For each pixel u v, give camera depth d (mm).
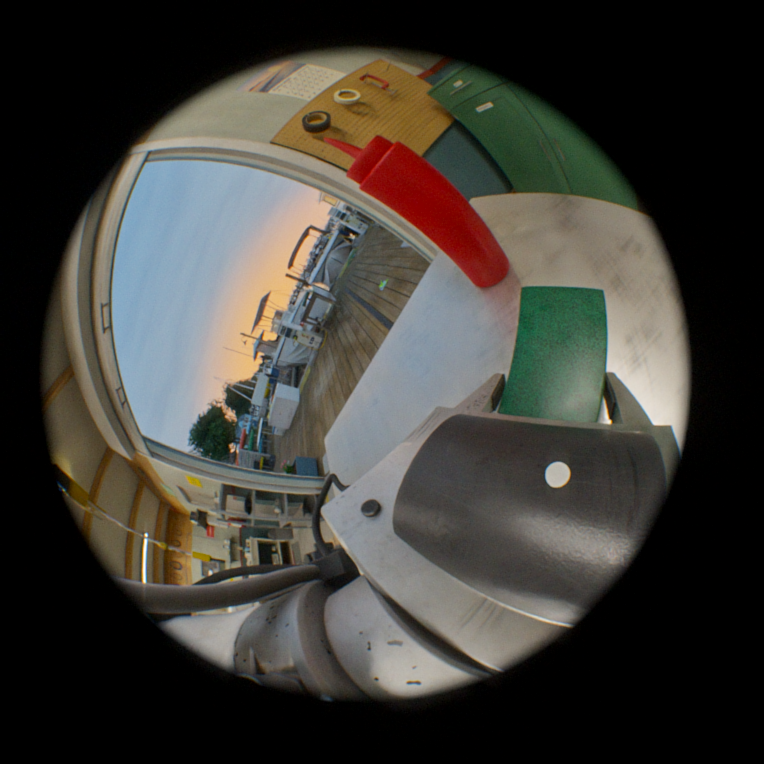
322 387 2934
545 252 94
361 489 54
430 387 200
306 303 3442
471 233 106
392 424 236
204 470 1232
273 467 5900
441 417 73
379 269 2329
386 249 2371
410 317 265
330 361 2939
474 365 158
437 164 472
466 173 503
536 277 106
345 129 300
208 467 1276
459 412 70
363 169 74
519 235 119
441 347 200
